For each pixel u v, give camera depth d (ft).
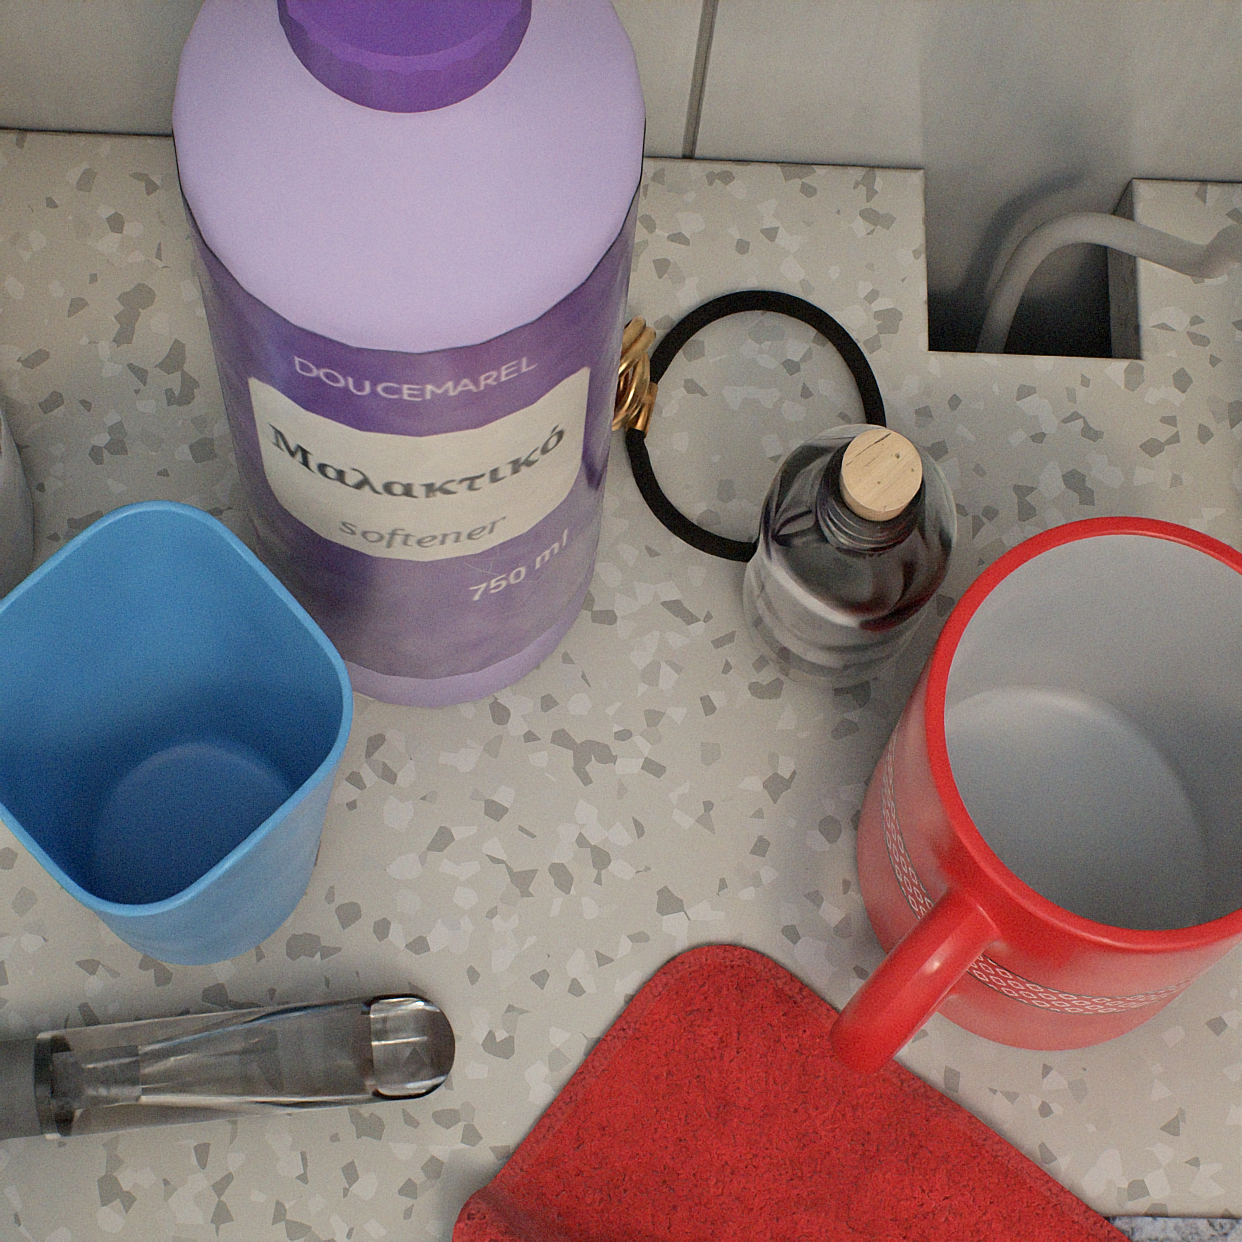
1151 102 1.989
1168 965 1.619
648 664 1.942
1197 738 1.860
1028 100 1.990
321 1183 1.815
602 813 1.906
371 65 1.239
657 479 1.987
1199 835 1.905
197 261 1.454
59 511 1.954
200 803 1.882
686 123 2.032
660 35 1.916
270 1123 1.825
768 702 1.938
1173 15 1.881
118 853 1.868
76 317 2.002
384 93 1.261
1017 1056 1.868
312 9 1.241
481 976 1.864
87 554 1.615
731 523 1.980
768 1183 1.817
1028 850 1.901
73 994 1.845
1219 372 2.040
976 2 1.870
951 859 1.627
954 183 2.107
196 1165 1.814
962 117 2.014
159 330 2.002
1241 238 1.487
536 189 1.336
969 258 2.224
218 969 1.856
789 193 2.067
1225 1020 1.884
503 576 1.705
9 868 1.870
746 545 1.944
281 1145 1.821
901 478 1.633
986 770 1.918
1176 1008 1.884
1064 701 1.935
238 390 1.538
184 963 1.822
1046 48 1.923
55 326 1.999
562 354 1.448
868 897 1.864
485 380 1.417
